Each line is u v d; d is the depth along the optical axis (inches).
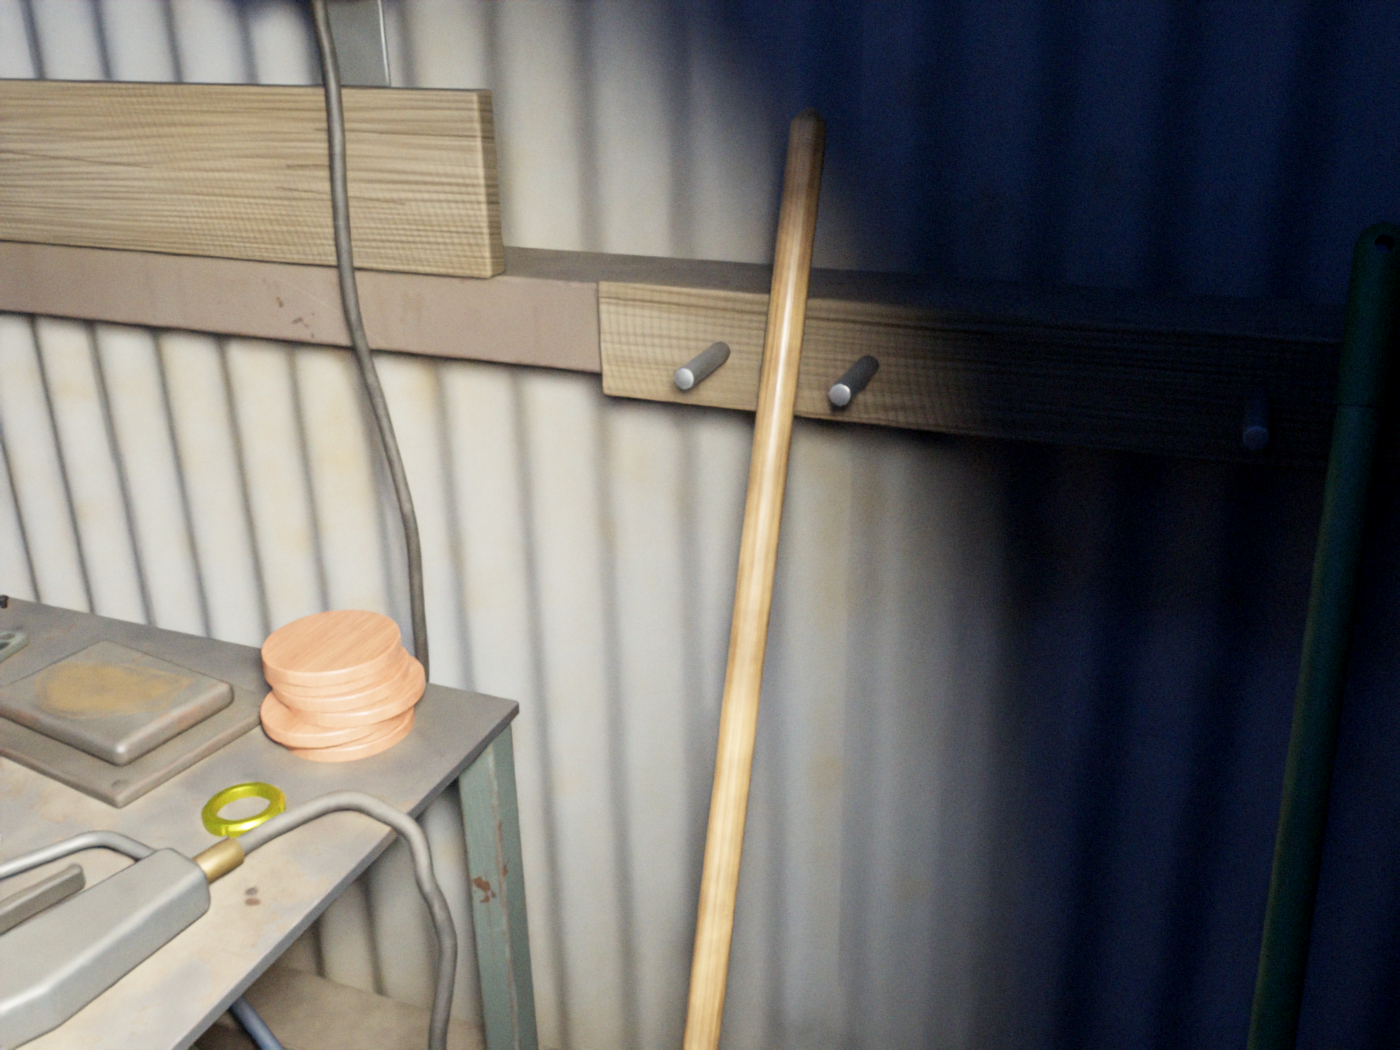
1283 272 33.83
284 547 50.27
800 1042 49.29
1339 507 28.19
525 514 45.62
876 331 33.08
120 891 31.52
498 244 36.72
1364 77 31.85
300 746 37.94
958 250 37.03
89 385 51.43
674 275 37.26
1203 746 39.14
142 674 41.02
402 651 40.34
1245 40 32.37
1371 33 31.47
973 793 42.48
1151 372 30.95
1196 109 33.46
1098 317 31.22
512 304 37.72
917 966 46.69
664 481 43.32
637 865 49.02
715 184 38.46
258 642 53.14
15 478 54.04
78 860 34.80
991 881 43.80
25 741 39.24
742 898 48.29
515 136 40.16
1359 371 28.11
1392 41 31.14
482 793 41.72
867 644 42.31
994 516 38.80
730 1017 50.30
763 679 44.71
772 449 32.93
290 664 37.98
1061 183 35.24
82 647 45.52
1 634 45.48
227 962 31.18
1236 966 41.51
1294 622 36.93
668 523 43.88
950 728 42.48
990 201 35.92
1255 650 38.02
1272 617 37.43
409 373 45.41
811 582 42.09
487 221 36.06
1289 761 28.54
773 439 32.91
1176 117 33.46
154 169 39.53
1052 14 33.54
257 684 43.01
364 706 38.29
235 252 39.53
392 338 39.70
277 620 51.41
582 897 50.92
